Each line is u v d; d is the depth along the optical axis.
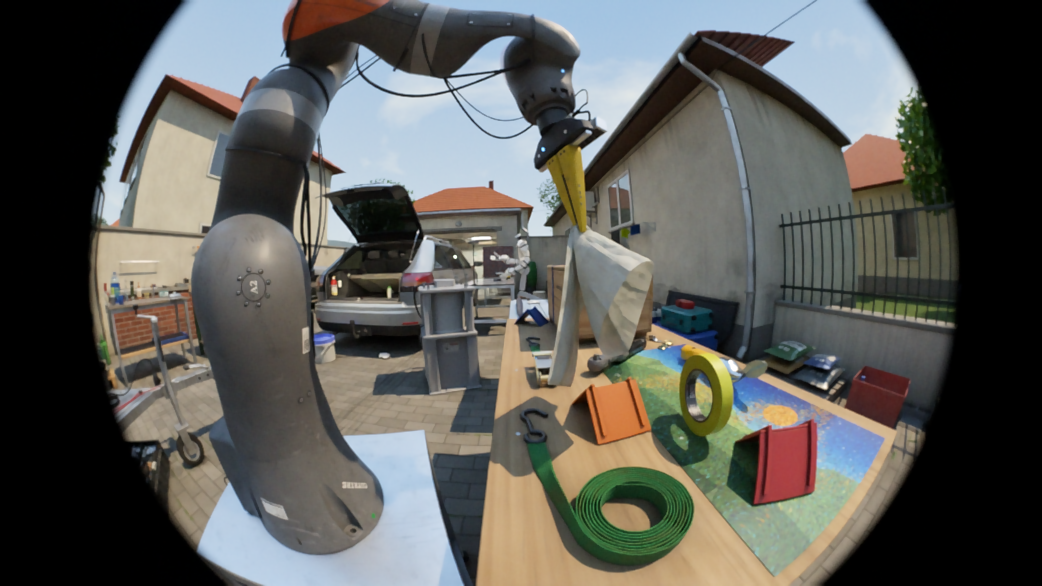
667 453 0.249
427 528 0.218
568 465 0.260
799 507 0.070
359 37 0.215
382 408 1.472
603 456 0.269
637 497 0.186
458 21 0.251
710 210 2.390
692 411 0.297
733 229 2.052
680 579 0.070
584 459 0.268
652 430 0.306
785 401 0.259
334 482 0.190
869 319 0.667
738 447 0.211
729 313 2.076
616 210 5.229
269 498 0.112
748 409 0.284
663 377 0.476
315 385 0.219
